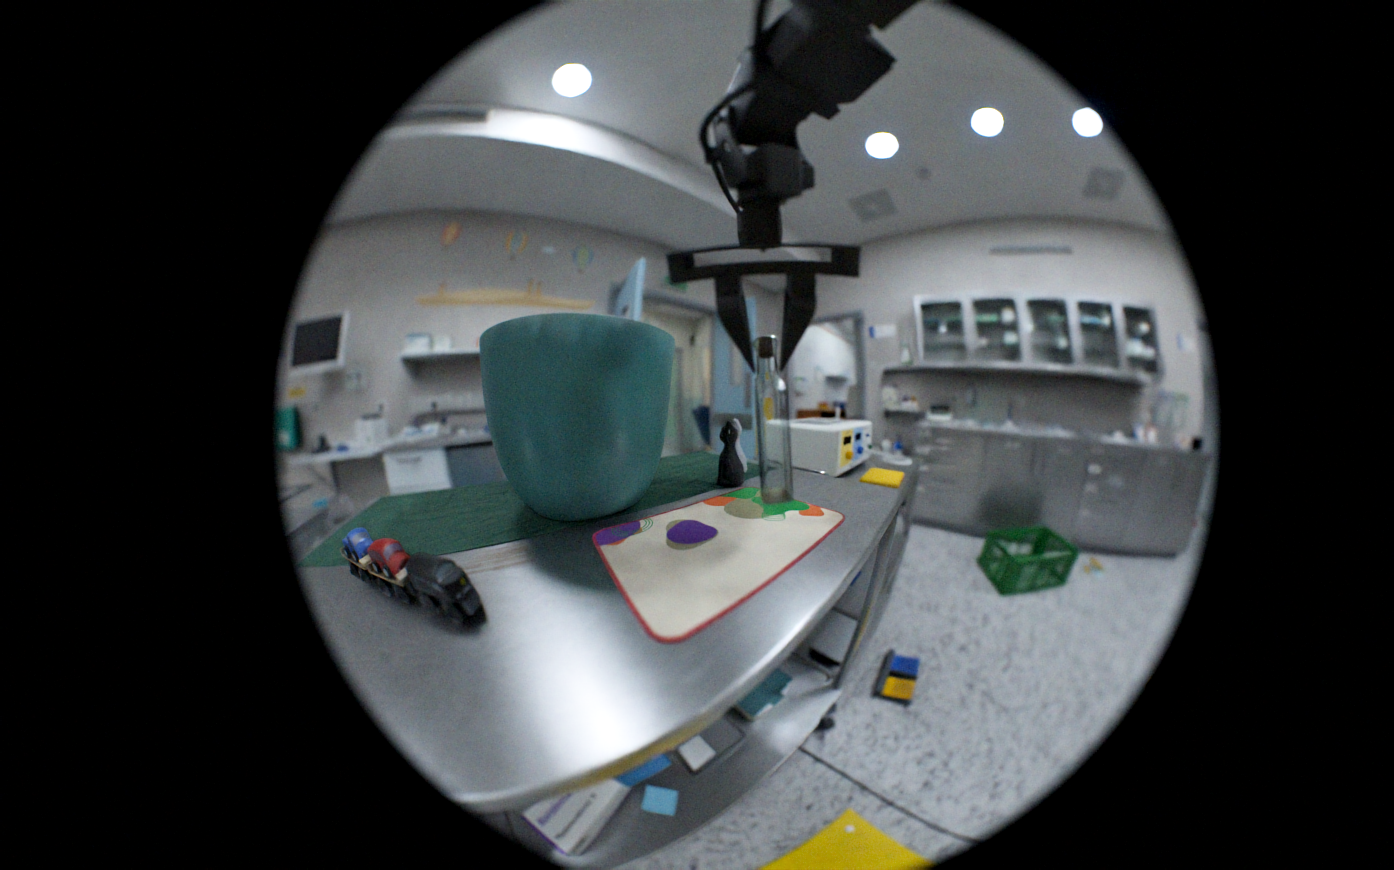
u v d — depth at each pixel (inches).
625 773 6.91
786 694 17.42
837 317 106.55
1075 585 19.81
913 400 81.16
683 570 7.60
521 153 21.60
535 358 7.11
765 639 4.90
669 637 4.73
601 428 9.13
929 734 11.58
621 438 9.96
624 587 6.37
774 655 4.43
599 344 8.38
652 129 34.76
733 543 9.50
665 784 6.76
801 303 6.60
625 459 10.40
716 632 5.12
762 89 2.19
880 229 78.39
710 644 4.71
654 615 5.42
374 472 19.18
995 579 34.43
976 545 51.09
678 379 189.52
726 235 77.84
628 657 3.98
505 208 36.18
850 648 16.42
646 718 2.55
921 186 47.88
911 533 65.77
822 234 89.55
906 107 21.30
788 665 21.40
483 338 6.74
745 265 6.25
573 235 56.40
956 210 52.22
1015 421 57.31
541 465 8.07
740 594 6.53
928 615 33.40
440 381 35.84
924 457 67.22
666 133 37.13
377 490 19.53
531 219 44.58
